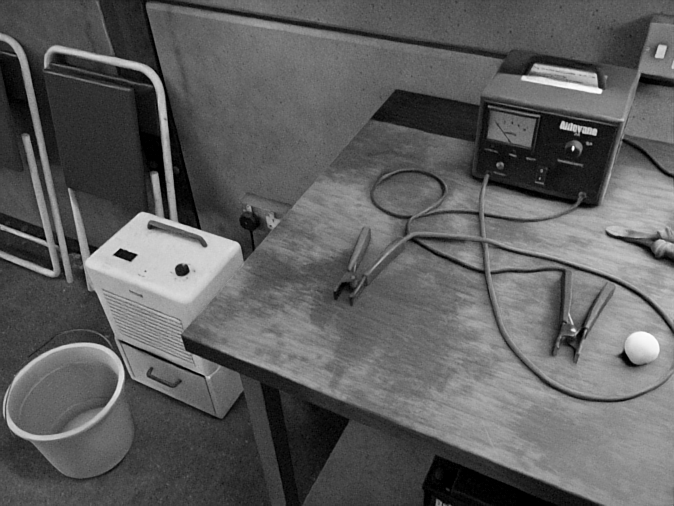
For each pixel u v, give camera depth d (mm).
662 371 778
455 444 718
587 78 995
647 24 1047
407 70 1306
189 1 1461
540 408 748
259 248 982
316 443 1731
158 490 1651
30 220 2480
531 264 928
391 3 1231
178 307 1495
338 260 954
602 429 723
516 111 963
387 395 771
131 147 1707
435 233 970
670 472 681
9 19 1789
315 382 790
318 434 1751
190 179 1858
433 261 942
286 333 852
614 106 930
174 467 1698
